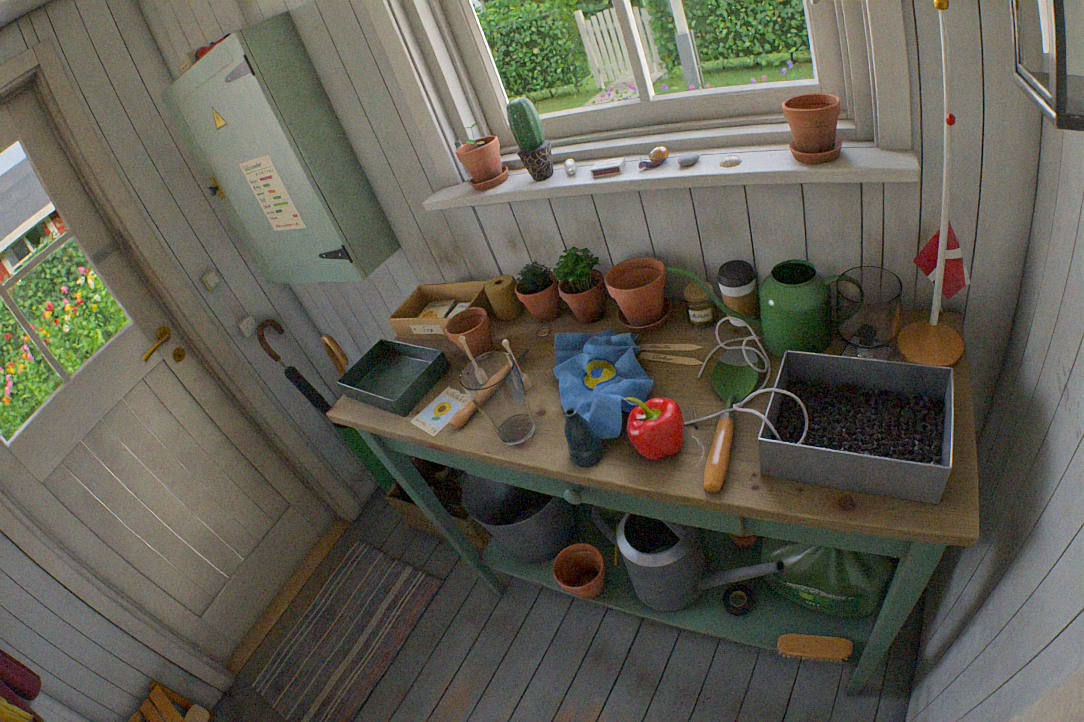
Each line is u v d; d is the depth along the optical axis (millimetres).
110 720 1128
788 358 737
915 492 546
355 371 1153
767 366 816
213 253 1526
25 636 953
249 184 1218
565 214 1046
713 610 1169
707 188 869
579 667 1345
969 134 593
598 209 1003
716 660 1234
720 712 1120
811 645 983
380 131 1115
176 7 1115
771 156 753
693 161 802
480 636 1504
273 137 1055
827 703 1035
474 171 995
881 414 653
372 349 1184
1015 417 668
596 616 1452
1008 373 731
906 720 902
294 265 1366
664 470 735
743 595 1167
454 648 1492
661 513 806
